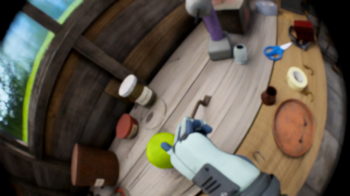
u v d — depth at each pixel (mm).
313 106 69
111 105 397
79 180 188
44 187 197
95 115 363
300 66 102
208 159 76
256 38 205
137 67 397
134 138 336
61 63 178
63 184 319
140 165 275
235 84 211
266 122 143
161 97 338
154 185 223
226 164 68
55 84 203
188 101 271
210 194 68
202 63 295
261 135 141
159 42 399
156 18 333
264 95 149
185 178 174
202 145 84
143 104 317
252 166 60
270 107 145
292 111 107
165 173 223
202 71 283
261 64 181
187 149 88
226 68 240
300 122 88
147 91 305
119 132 333
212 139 198
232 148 167
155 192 212
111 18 239
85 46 208
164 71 388
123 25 277
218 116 210
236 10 172
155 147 175
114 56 320
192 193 152
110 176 280
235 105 195
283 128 113
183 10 368
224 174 64
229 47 212
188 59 339
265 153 124
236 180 57
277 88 143
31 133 151
